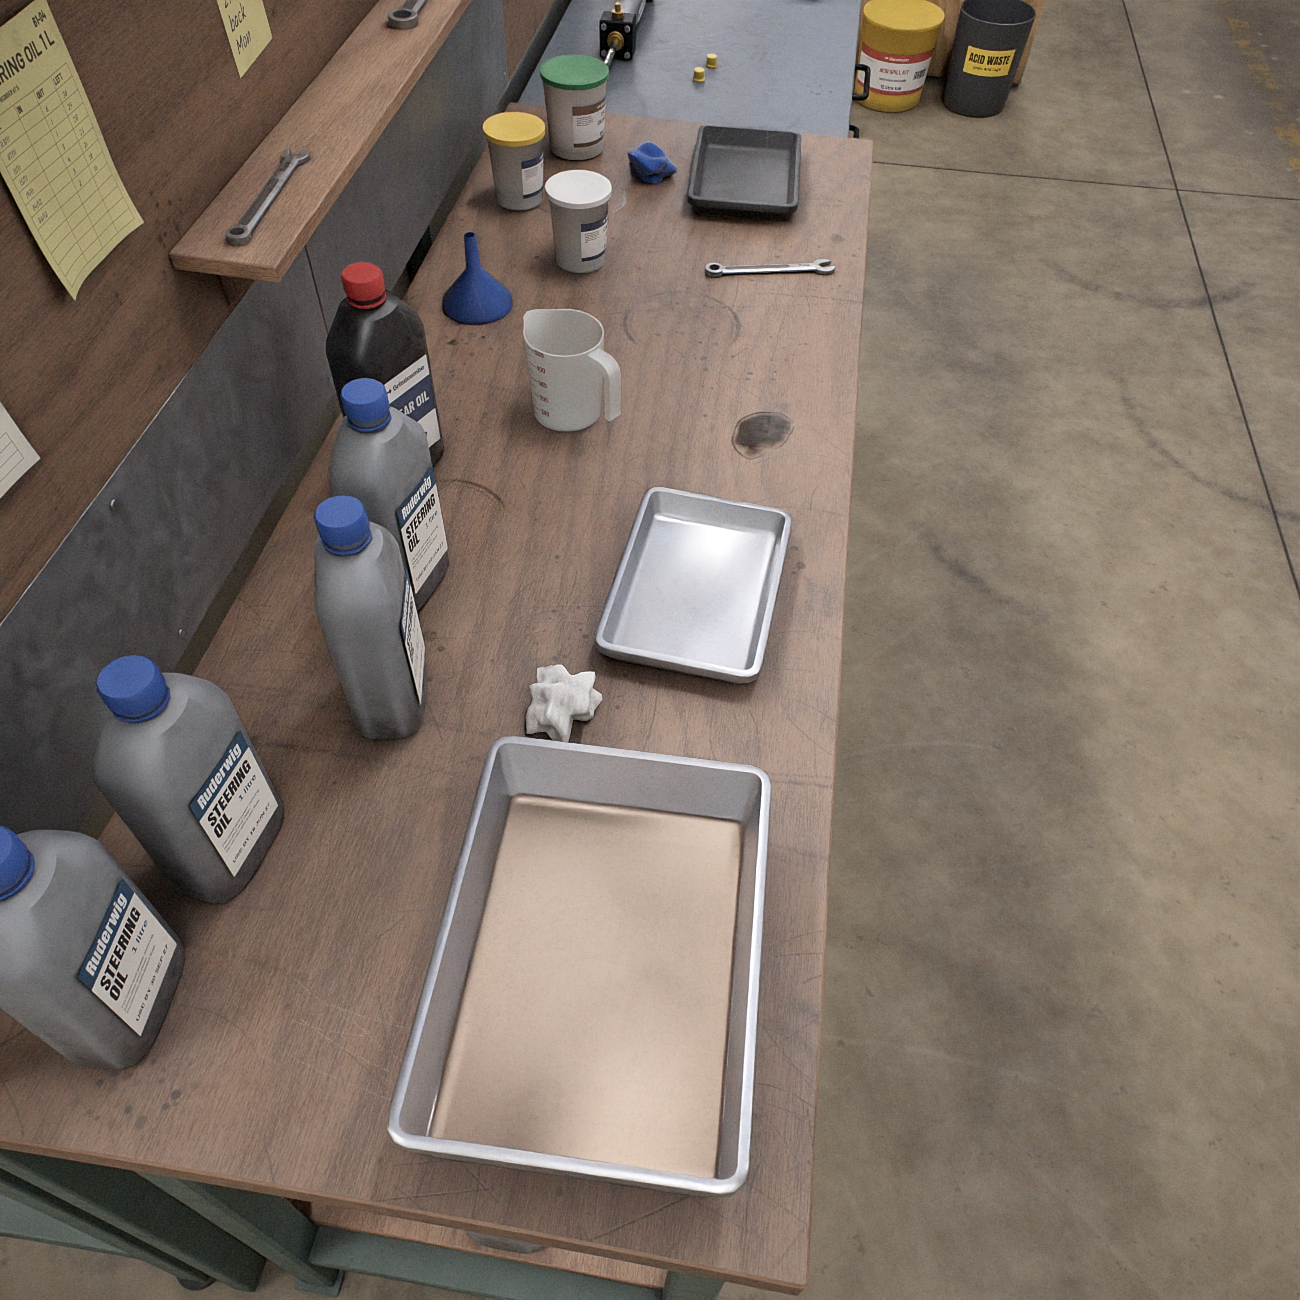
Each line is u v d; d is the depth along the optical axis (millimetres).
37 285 695
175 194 832
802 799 894
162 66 796
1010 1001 1703
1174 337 2896
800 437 1199
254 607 1014
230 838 781
